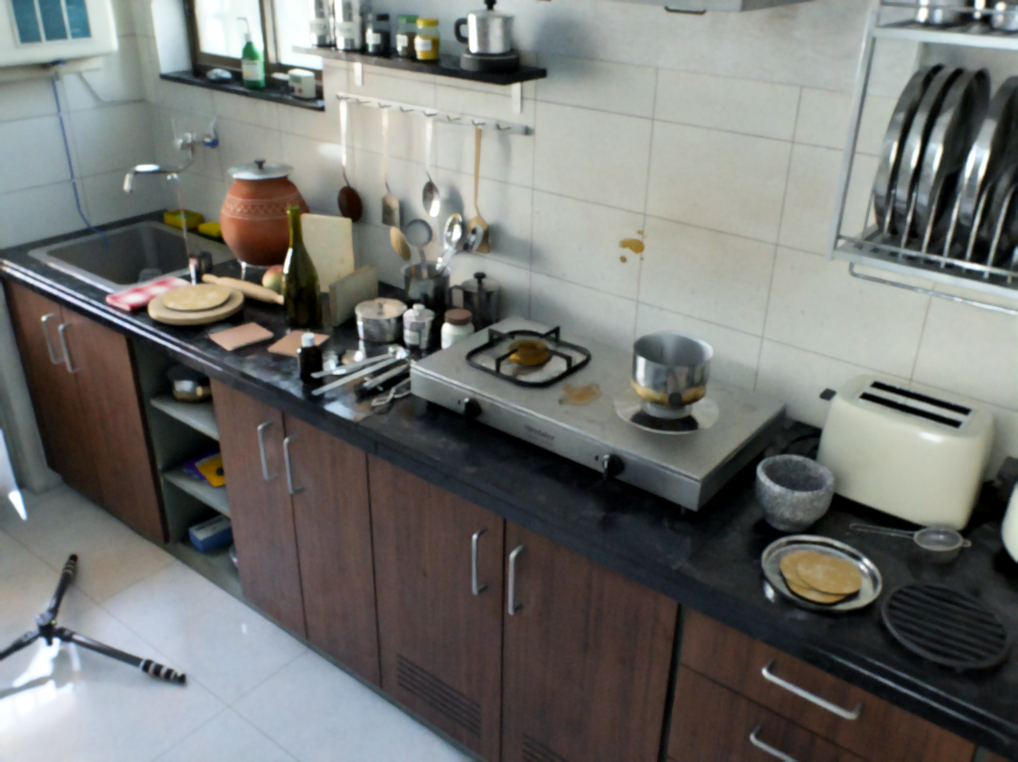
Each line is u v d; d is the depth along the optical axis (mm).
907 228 1403
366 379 2019
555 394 1801
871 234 1529
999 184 1362
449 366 1902
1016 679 1286
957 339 1666
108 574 2739
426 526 1896
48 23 2462
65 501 3065
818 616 1393
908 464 1556
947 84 1450
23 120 2706
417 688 2138
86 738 2205
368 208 2513
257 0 2661
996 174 1491
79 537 2895
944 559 1491
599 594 1648
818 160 1707
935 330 1684
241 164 2535
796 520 1546
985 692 1264
